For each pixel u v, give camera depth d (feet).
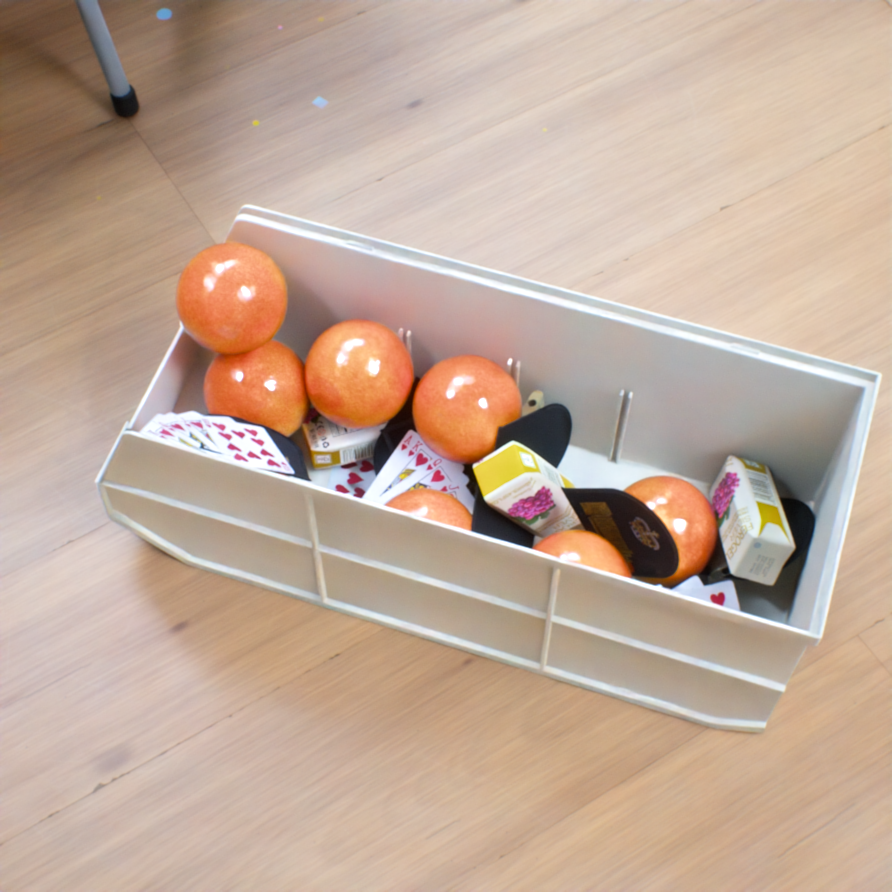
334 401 3.778
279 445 3.732
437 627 3.769
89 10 4.457
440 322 3.834
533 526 3.823
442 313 3.801
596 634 3.471
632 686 3.681
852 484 3.350
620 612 3.374
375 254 3.699
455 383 3.744
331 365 3.760
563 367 3.820
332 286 3.860
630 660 3.563
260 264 3.714
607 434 3.996
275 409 3.813
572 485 3.889
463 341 3.868
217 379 3.828
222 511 3.617
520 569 3.359
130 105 4.685
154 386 3.831
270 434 3.787
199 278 3.681
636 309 3.575
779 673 3.367
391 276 3.746
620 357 3.710
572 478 4.042
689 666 3.486
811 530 3.726
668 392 3.762
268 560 3.767
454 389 3.738
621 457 4.062
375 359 3.755
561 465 4.063
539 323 3.706
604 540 3.661
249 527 3.613
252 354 3.823
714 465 3.952
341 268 3.786
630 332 3.619
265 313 3.706
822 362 3.508
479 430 3.741
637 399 3.827
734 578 3.769
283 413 3.829
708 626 3.292
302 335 4.085
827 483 3.744
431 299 3.769
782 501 3.863
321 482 4.035
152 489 3.643
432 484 3.898
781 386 3.599
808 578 3.520
